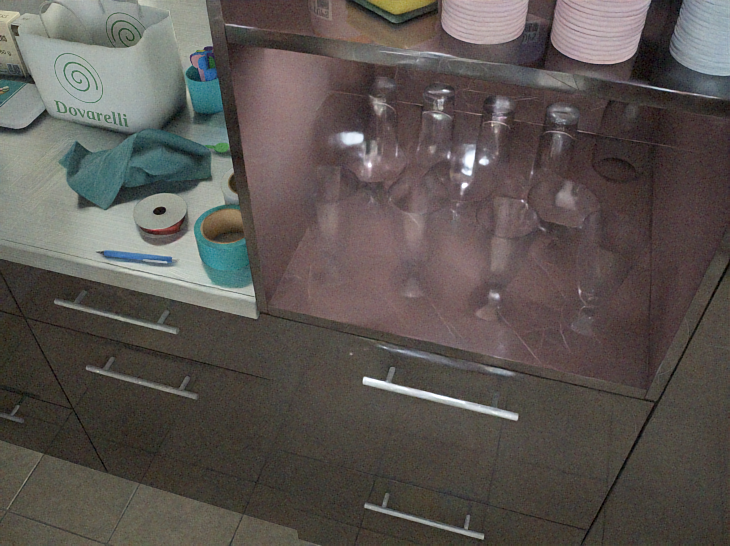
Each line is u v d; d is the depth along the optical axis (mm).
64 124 1408
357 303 1077
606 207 1227
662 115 1310
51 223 1205
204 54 1383
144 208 1199
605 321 1050
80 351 1389
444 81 1393
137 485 1896
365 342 1069
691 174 970
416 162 1315
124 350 1336
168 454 1610
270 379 1263
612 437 1060
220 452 1523
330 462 1368
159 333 1257
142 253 1154
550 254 1148
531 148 1344
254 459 1499
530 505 1268
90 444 1704
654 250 1129
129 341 1307
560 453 1127
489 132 1380
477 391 1075
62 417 1640
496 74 703
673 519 1170
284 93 966
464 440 1179
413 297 1085
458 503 1338
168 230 1174
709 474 1056
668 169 1148
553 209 1223
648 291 1091
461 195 1250
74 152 1278
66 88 1341
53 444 1776
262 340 1179
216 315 1167
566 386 1007
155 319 1229
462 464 1235
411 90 1429
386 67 1408
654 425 1012
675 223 1011
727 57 664
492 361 1016
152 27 1297
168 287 1116
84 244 1169
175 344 1267
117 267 1132
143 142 1280
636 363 997
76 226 1199
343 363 1123
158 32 1312
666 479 1096
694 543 1205
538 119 1392
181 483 1707
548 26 746
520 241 1169
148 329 1258
